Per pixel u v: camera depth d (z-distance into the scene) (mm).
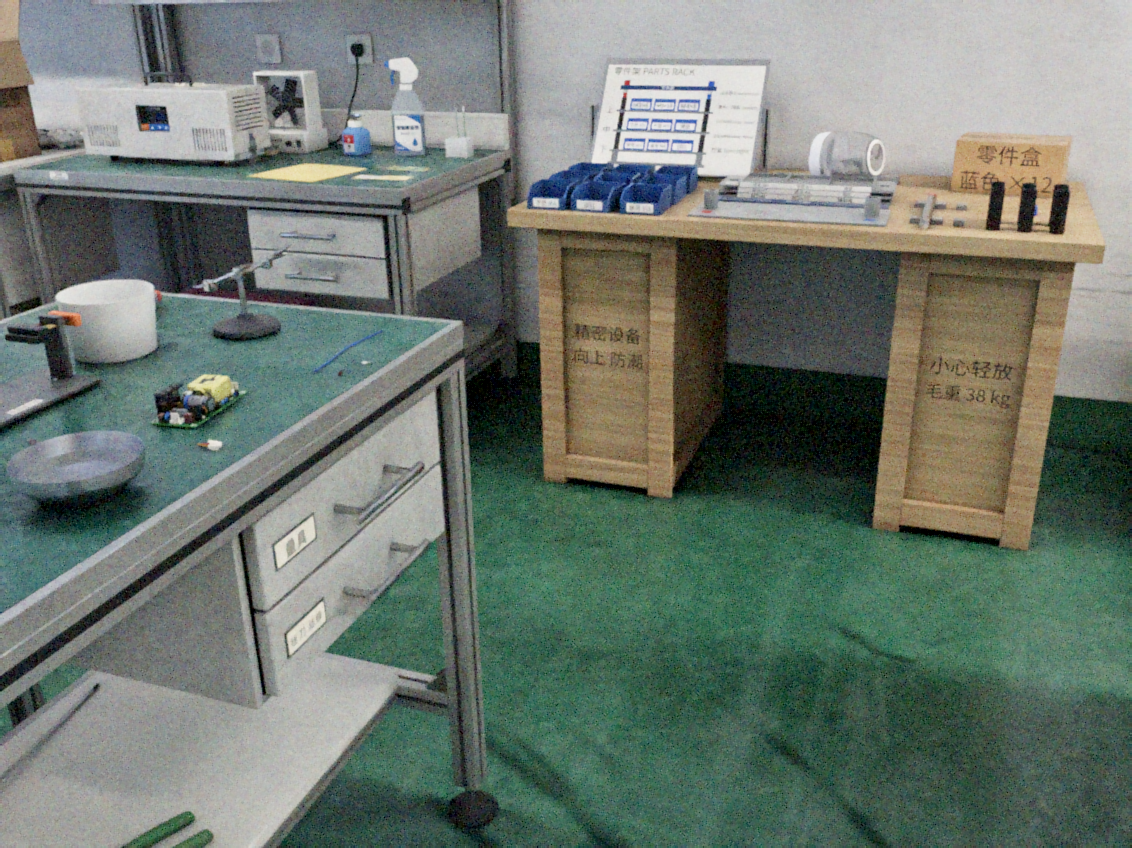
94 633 854
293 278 2744
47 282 3081
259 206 2737
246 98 2922
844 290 3014
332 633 1224
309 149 3147
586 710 1945
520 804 1727
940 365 2378
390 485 1236
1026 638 2129
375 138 3248
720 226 2335
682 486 2784
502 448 3028
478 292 3417
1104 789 1736
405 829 1681
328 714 1547
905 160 2833
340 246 2711
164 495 954
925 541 2496
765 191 2546
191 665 1145
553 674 2046
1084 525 2554
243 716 1546
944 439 2436
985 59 2682
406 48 3200
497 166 3086
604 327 2626
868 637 2142
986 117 2729
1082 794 1726
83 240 3376
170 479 984
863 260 2965
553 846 1643
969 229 2223
